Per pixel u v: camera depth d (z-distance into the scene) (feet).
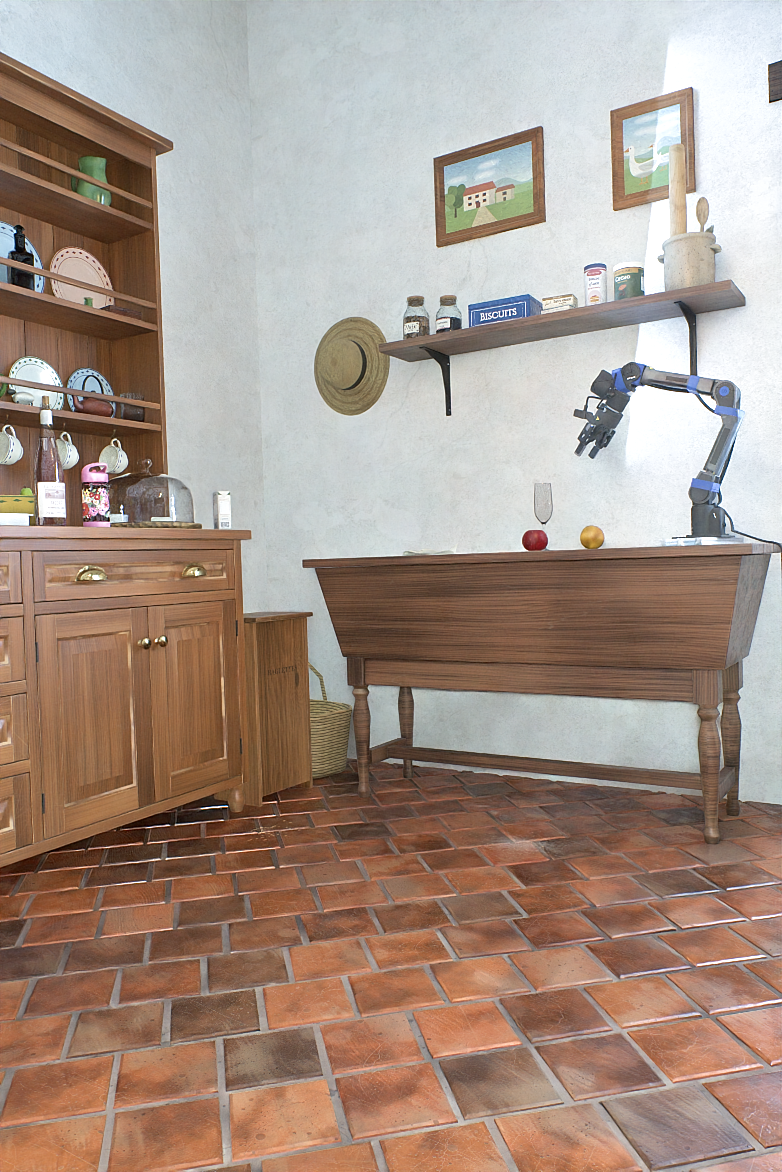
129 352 9.898
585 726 10.031
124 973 5.701
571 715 10.113
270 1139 4.002
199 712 8.810
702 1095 4.218
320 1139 3.992
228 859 7.846
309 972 5.628
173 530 8.429
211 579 8.985
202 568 8.772
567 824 8.538
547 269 10.069
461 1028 4.899
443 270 10.757
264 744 9.585
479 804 9.346
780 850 7.613
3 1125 4.185
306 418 11.909
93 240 9.859
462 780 10.402
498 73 10.293
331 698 11.861
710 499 8.304
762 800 9.076
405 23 10.906
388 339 11.197
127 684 8.066
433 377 10.882
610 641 8.134
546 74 9.992
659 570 7.751
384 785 10.266
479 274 10.511
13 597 7.061
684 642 7.787
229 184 11.836
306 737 10.158
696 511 8.295
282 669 9.838
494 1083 4.373
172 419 10.885
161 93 10.818
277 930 6.289
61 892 7.177
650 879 7.033
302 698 10.111
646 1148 3.856
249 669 9.522
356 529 11.554
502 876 7.205
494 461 10.497
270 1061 4.636
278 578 12.257
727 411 8.087
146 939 6.250
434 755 9.784
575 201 9.871
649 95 9.410
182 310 11.060
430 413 10.922
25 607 7.148
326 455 11.760
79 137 9.341
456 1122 4.103
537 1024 4.912
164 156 10.844
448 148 10.663
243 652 9.368
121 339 9.956
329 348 11.175
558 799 9.423
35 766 7.202
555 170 9.978
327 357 11.196
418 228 10.915
